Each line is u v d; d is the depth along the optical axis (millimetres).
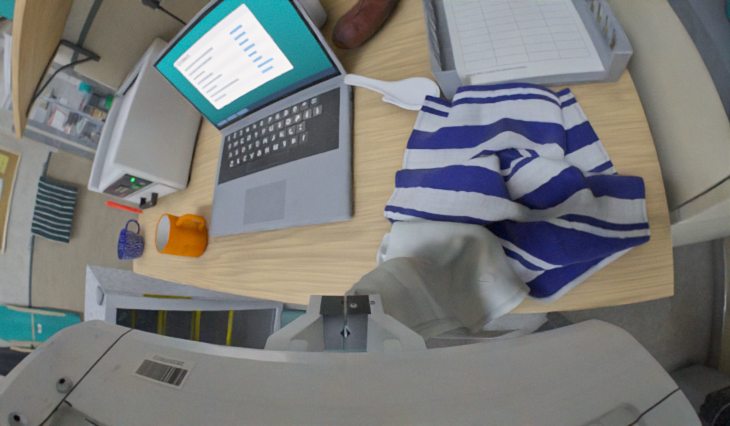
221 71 440
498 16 338
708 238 395
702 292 480
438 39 372
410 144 374
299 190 434
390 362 69
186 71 440
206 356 66
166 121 587
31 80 329
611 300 220
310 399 57
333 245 404
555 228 237
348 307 111
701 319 458
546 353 65
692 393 290
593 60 260
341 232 402
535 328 824
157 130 566
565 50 282
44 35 276
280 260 447
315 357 71
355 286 138
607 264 229
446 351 73
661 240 197
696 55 105
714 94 96
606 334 67
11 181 862
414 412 53
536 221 253
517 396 53
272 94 479
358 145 418
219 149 608
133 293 745
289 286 428
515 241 279
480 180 283
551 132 275
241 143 537
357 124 426
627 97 237
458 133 332
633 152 229
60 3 266
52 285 1103
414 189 340
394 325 98
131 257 709
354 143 422
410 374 65
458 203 296
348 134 413
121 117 658
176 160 614
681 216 190
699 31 85
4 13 105
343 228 401
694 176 156
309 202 420
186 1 503
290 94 476
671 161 201
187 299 898
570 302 244
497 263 250
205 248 556
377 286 148
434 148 350
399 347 85
